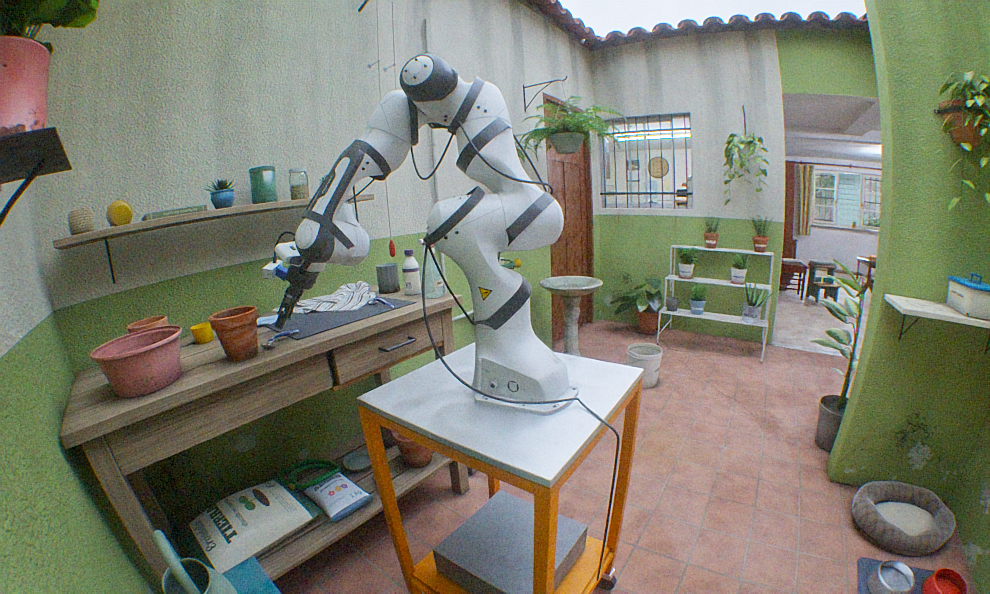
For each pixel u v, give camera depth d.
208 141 1.033
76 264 0.765
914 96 0.729
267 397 0.873
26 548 0.204
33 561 0.206
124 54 0.721
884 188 0.971
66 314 0.755
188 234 1.046
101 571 0.391
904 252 0.924
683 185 6.684
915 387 0.971
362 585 1.107
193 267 1.078
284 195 1.302
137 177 0.873
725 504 1.314
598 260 3.688
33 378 0.429
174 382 0.714
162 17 0.770
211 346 0.957
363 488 1.308
